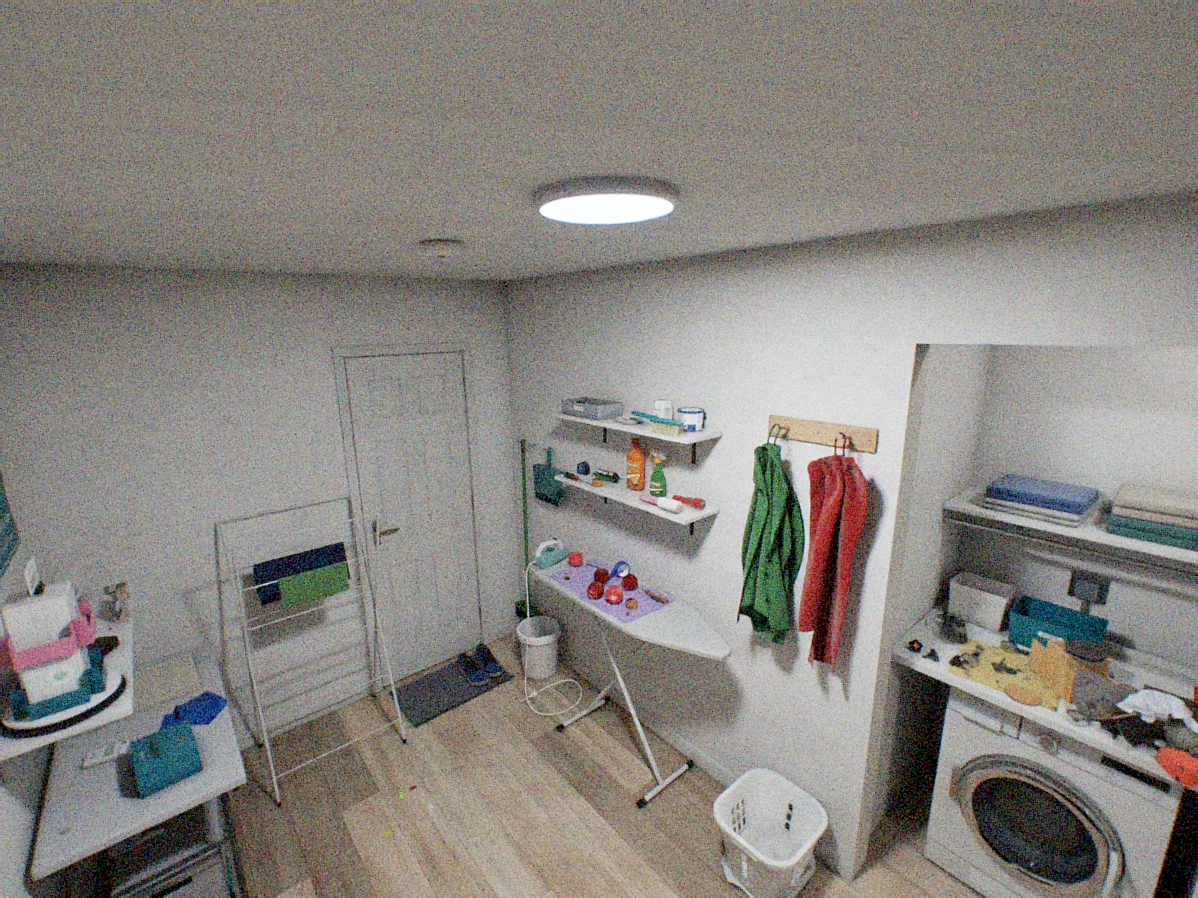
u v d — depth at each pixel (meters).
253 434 2.658
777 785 2.297
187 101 0.624
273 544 2.796
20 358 2.110
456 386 3.307
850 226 1.572
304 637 2.973
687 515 2.268
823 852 2.205
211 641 2.689
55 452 2.218
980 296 1.515
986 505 2.161
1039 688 1.859
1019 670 1.940
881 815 2.384
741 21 0.477
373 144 0.784
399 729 2.985
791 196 1.169
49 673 1.473
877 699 1.974
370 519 3.102
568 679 3.365
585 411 2.647
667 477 2.563
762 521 2.016
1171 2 0.460
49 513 2.236
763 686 2.319
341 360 2.849
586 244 1.840
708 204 1.235
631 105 0.659
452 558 3.491
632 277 2.534
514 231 1.552
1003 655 2.041
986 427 2.364
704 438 2.201
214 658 2.419
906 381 1.696
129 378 2.327
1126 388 2.008
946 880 2.135
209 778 1.773
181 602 2.582
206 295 2.449
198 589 2.617
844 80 0.600
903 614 2.153
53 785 1.757
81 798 1.706
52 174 0.905
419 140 0.771
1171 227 1.222
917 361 1.691
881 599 1.866
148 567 2.478
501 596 3.783
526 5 0.447
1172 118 0.738
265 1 0.435
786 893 2.026
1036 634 2.055
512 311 3.371
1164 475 1.967
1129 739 1.580
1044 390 2.191
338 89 0.600
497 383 3.483
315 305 2.738
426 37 0.495
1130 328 1.298
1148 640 2.070
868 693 1.957
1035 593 2.321
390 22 0.469
